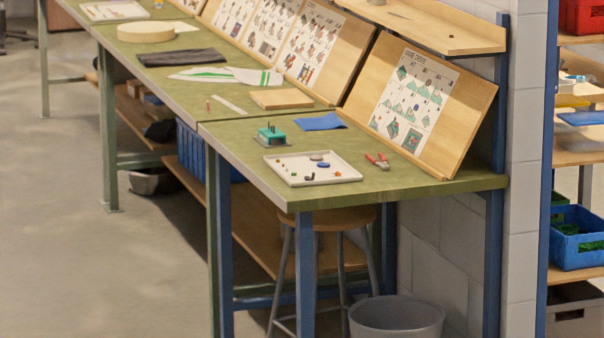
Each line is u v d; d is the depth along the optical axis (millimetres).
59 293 5663
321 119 4991
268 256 5489
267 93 5279
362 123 4924
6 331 5269
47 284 5749
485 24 4426
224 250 4999
